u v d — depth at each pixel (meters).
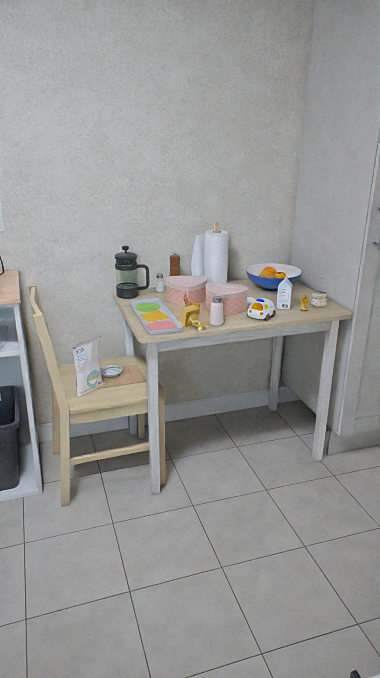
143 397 2.083
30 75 1.985
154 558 1.905
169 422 2.747
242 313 2.121
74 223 2.236
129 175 2.231
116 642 1.607
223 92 2.223
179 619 1.679
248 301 2.260
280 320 2.050
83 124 2.102
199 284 2.190
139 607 1.719
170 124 2.205
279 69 2.259
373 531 2.040
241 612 1.704
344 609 1.721
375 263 2.075
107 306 2.422
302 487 2.274
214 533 2.020
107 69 2.056
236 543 1.974
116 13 1.996
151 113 2.165
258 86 2.258
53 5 1.927
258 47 2.199
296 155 2.429
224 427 2.708
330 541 1.989
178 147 2.250
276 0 2.154
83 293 2.364
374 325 2.204
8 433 2.101
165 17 2.052
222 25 2.125
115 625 1.659
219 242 2.288
